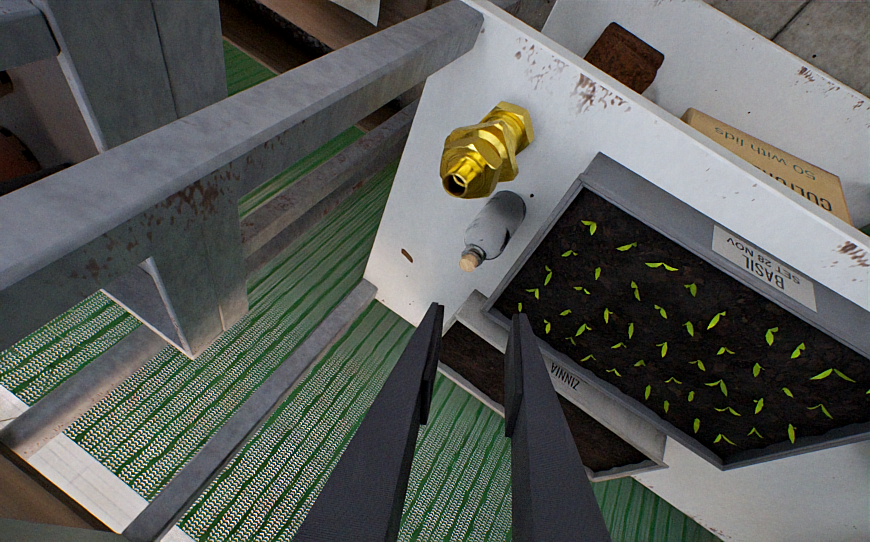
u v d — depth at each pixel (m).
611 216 0.323
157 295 0.568
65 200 0.131
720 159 0.301
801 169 0.595
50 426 0.505
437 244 0.511
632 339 0.393
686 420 0.427
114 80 0.241
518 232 0.437
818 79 0.557
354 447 0.084
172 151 0.155
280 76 0.199
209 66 0.292
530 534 0.074
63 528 0.283
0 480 0.426
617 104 0.312
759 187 0.300
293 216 0.646
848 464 0.417
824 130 0.587
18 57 0.198
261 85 0.191
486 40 0.329
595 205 0.326
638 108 0.307
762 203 0.306
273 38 1.176
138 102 0.262
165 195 0.146
